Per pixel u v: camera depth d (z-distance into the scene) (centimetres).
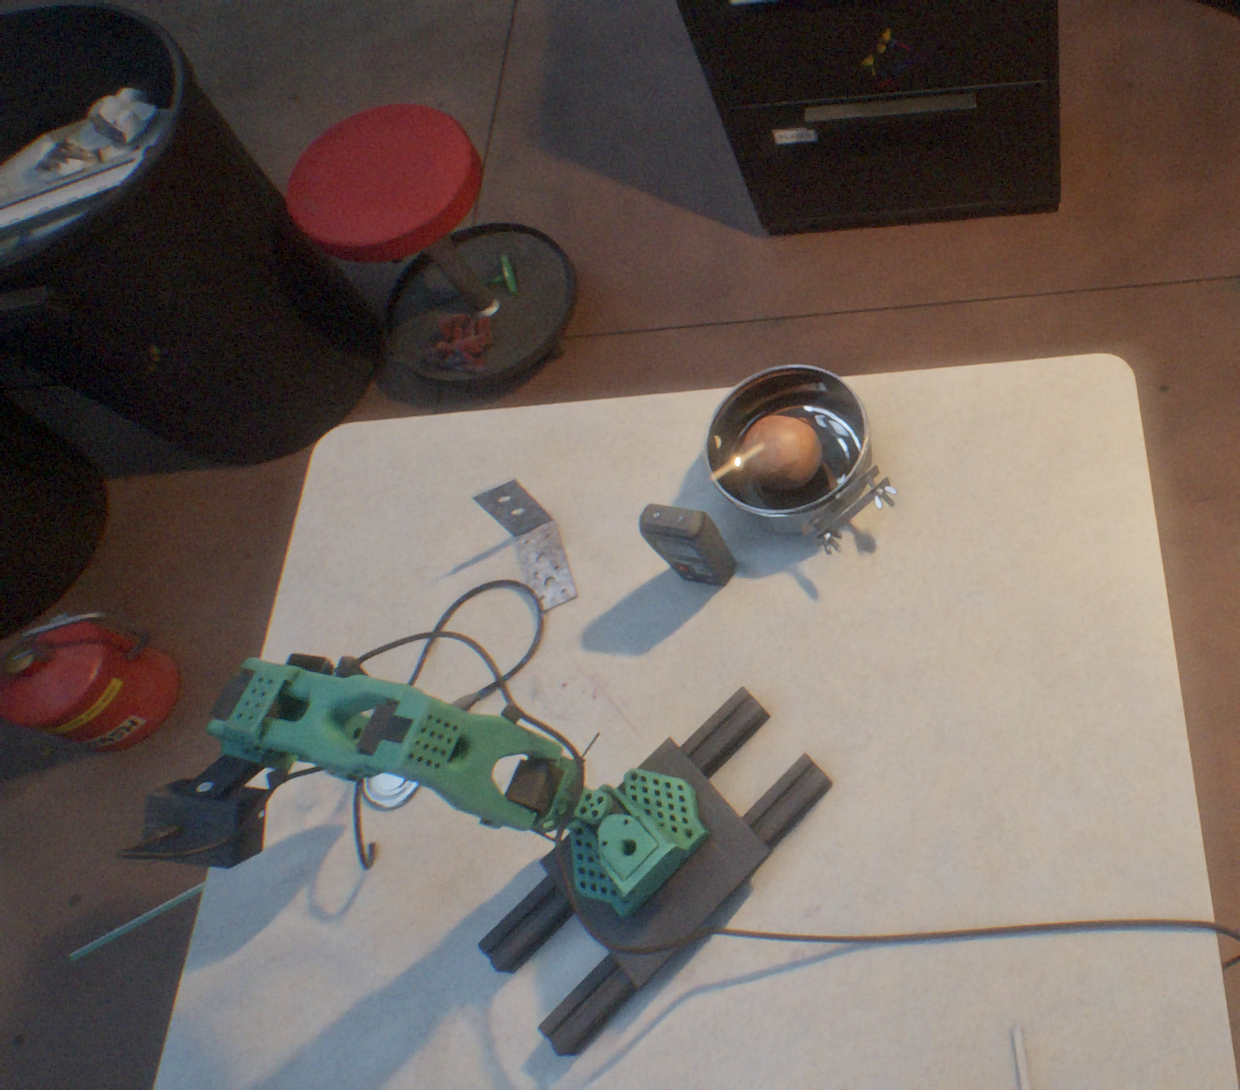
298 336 204.9
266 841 95.6
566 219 247.6
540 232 230.6
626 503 109.7
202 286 183.1
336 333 214.8
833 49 198.9
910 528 107.7
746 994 89.1
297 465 220.1
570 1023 86.2
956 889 92.4
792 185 228.2
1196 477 214.2
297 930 92.2
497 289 227.0
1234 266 237.3
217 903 93.3
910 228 244.1
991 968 89.6
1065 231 242.7
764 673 101.4
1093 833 94.2
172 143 169.1
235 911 93.0
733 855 90.6
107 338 178.0
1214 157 251.5
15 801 190.9
